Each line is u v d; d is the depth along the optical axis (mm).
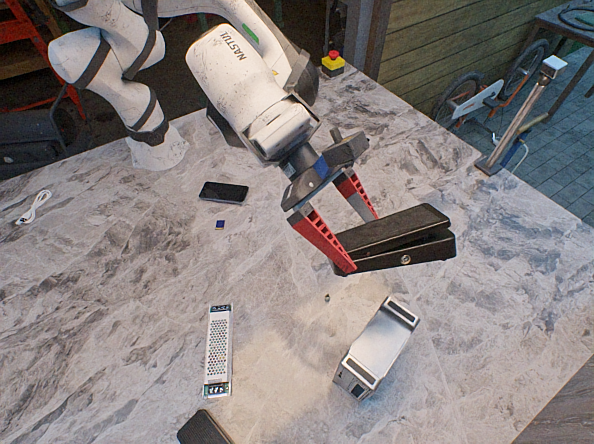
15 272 790
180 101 2717
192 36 3420
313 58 3121
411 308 725
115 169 1000
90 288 763
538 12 2260
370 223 448
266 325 706
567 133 2416
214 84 380
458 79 1732
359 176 971
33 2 2127
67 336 697
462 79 1732
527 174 2170
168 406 616
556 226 855
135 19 717
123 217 888
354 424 595
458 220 870
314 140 1072
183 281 771
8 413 613
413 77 1956
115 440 585
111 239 845
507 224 860
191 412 610
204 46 373
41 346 685
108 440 585
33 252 824
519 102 2656
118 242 839
